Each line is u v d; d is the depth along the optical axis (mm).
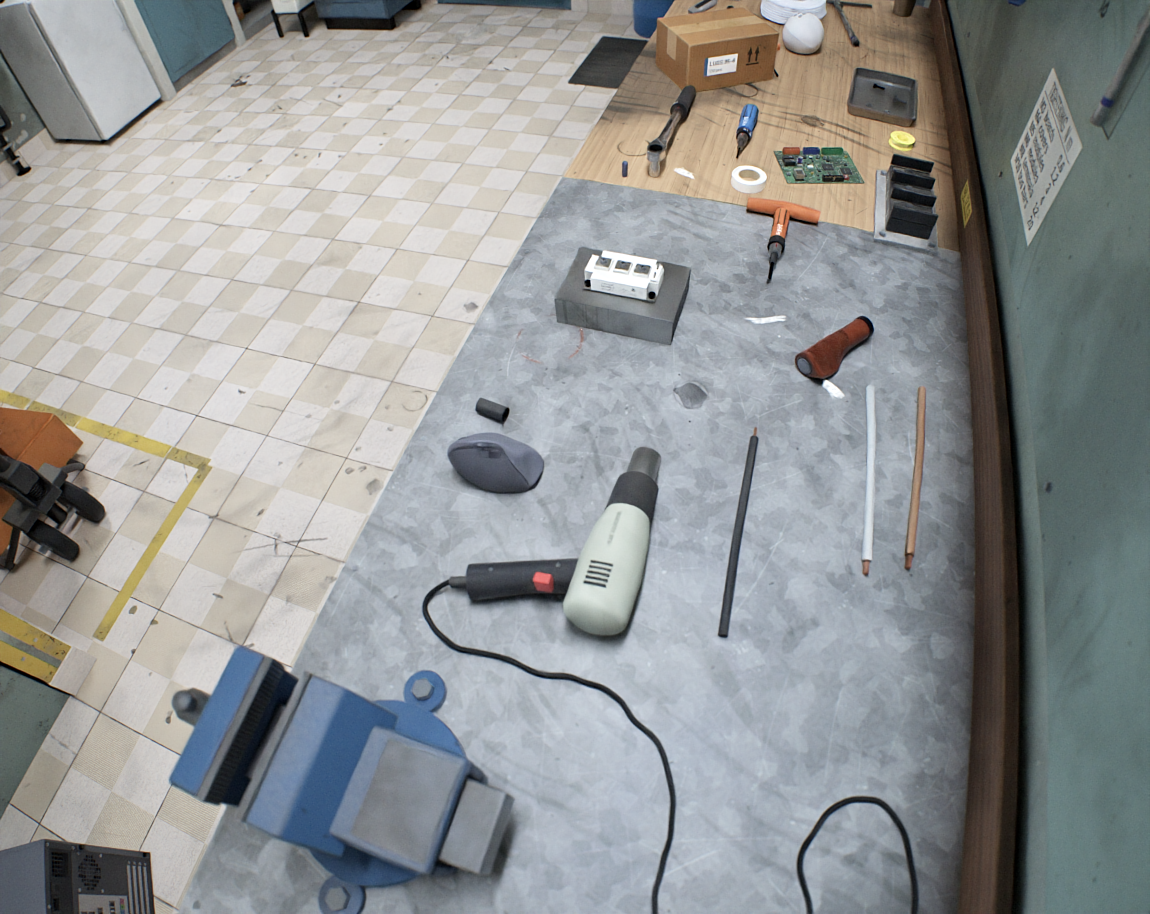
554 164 2764
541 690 663
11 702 1336
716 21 1323
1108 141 585
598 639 693
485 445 755
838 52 1477
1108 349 537
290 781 462
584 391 882
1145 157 512
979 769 577
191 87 3479
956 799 586
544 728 641
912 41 1532
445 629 701
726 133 1247
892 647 677
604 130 1259
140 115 3326
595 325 938
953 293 983
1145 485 445
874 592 713
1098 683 445
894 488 787
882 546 744
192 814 1361
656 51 1396
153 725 1476
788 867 562
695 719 643
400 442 1952
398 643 692
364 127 3028
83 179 2962
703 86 1340
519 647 689
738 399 869
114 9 2889
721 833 581
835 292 983
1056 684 504
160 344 2229
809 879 555
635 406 866
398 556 751
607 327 934
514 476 771
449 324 2224
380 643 692
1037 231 745
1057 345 644
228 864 562
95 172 2991
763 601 712
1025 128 831
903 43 1523
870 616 698
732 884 556
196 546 1763
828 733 630
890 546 744
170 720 1485
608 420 854
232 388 2094
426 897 552
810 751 621
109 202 2810
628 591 661
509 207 2593
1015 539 667
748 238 1058
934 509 769
